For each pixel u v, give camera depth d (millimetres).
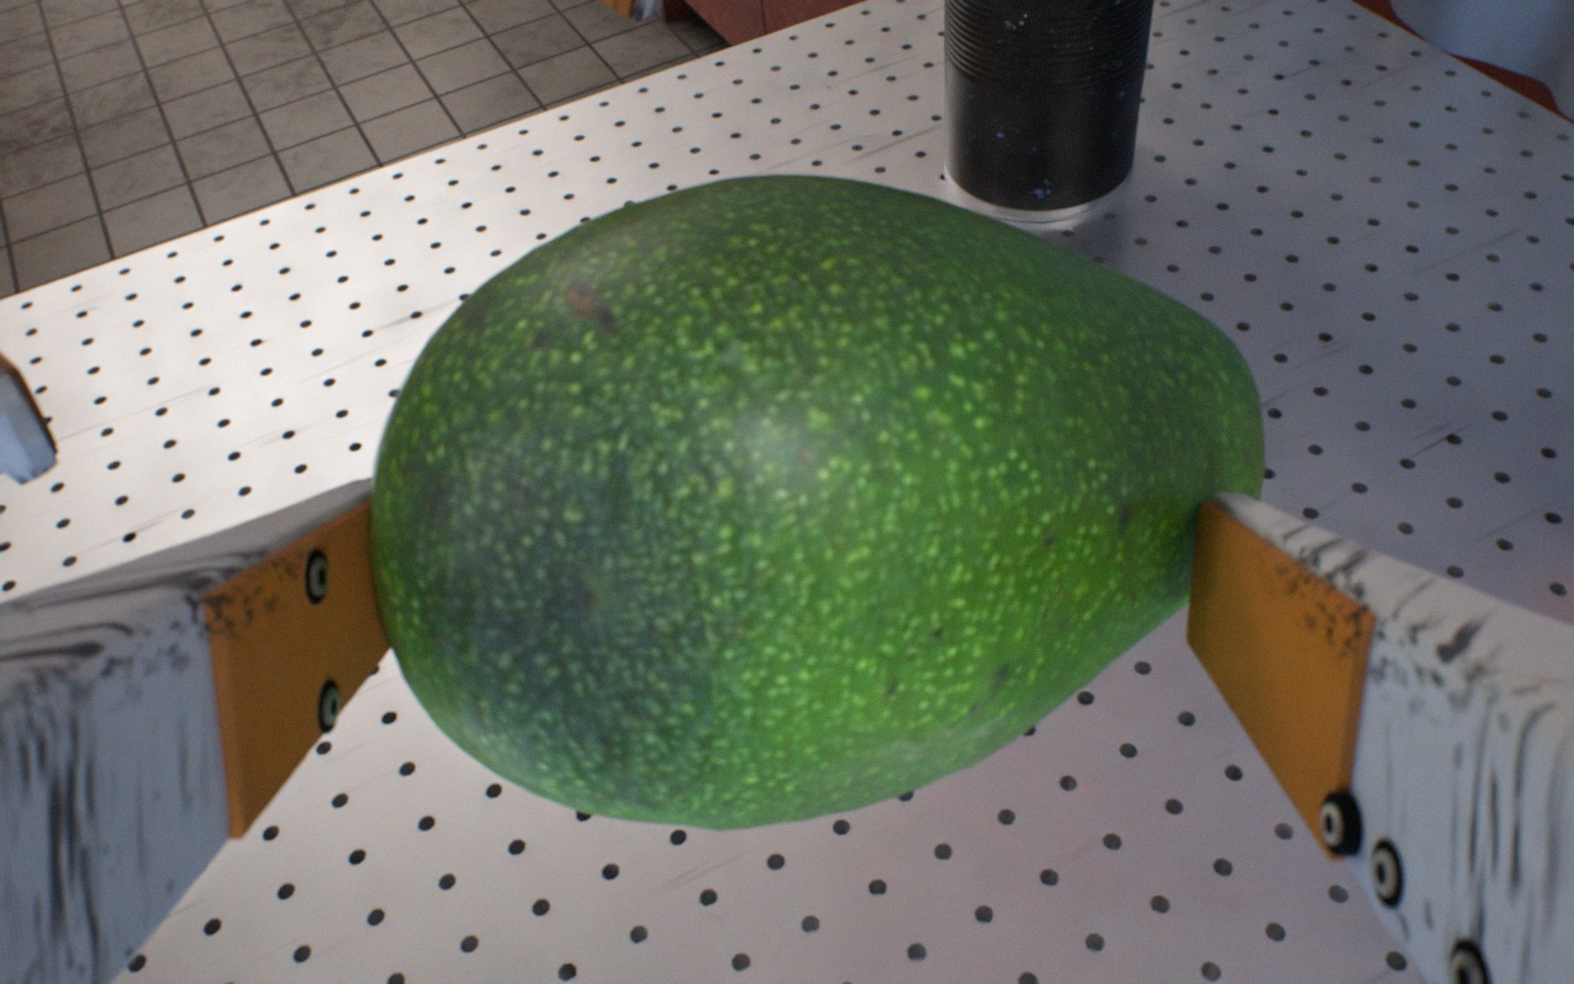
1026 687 113
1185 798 437
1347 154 665
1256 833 426
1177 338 128
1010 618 107
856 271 104
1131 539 116
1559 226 614
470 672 103
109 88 2504
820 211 109
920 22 788
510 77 2404
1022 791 443
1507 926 70
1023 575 106
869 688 103
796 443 97
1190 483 124
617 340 98
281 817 461
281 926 434
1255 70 723
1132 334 120
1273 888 414
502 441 98
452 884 448
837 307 101
